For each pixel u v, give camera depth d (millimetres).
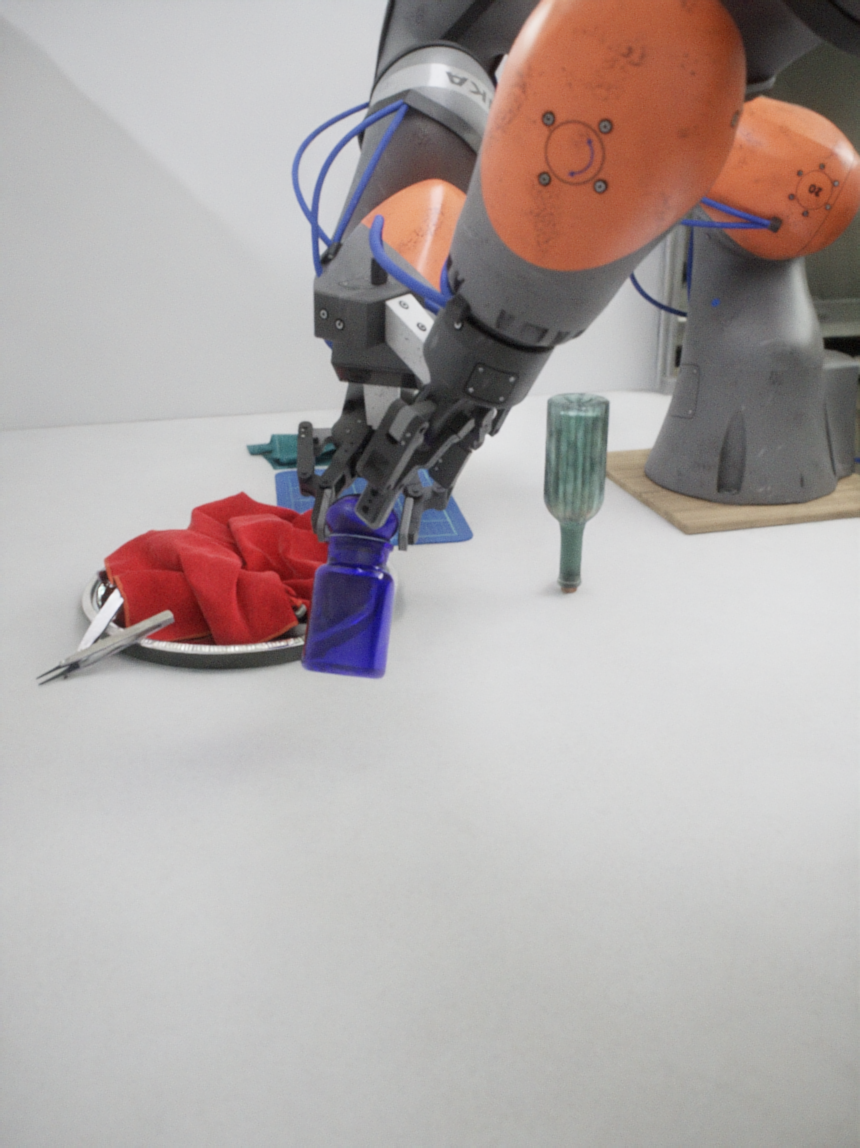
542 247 598
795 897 680
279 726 871
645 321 1914
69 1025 584
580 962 628
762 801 776
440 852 722
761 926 656
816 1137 520
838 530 1287
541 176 570
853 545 1242
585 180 563
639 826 748
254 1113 532
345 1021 586
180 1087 546
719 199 1216
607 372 1930
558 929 653
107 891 685
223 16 1568
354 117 1665
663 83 527
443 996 603
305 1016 590
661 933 650
